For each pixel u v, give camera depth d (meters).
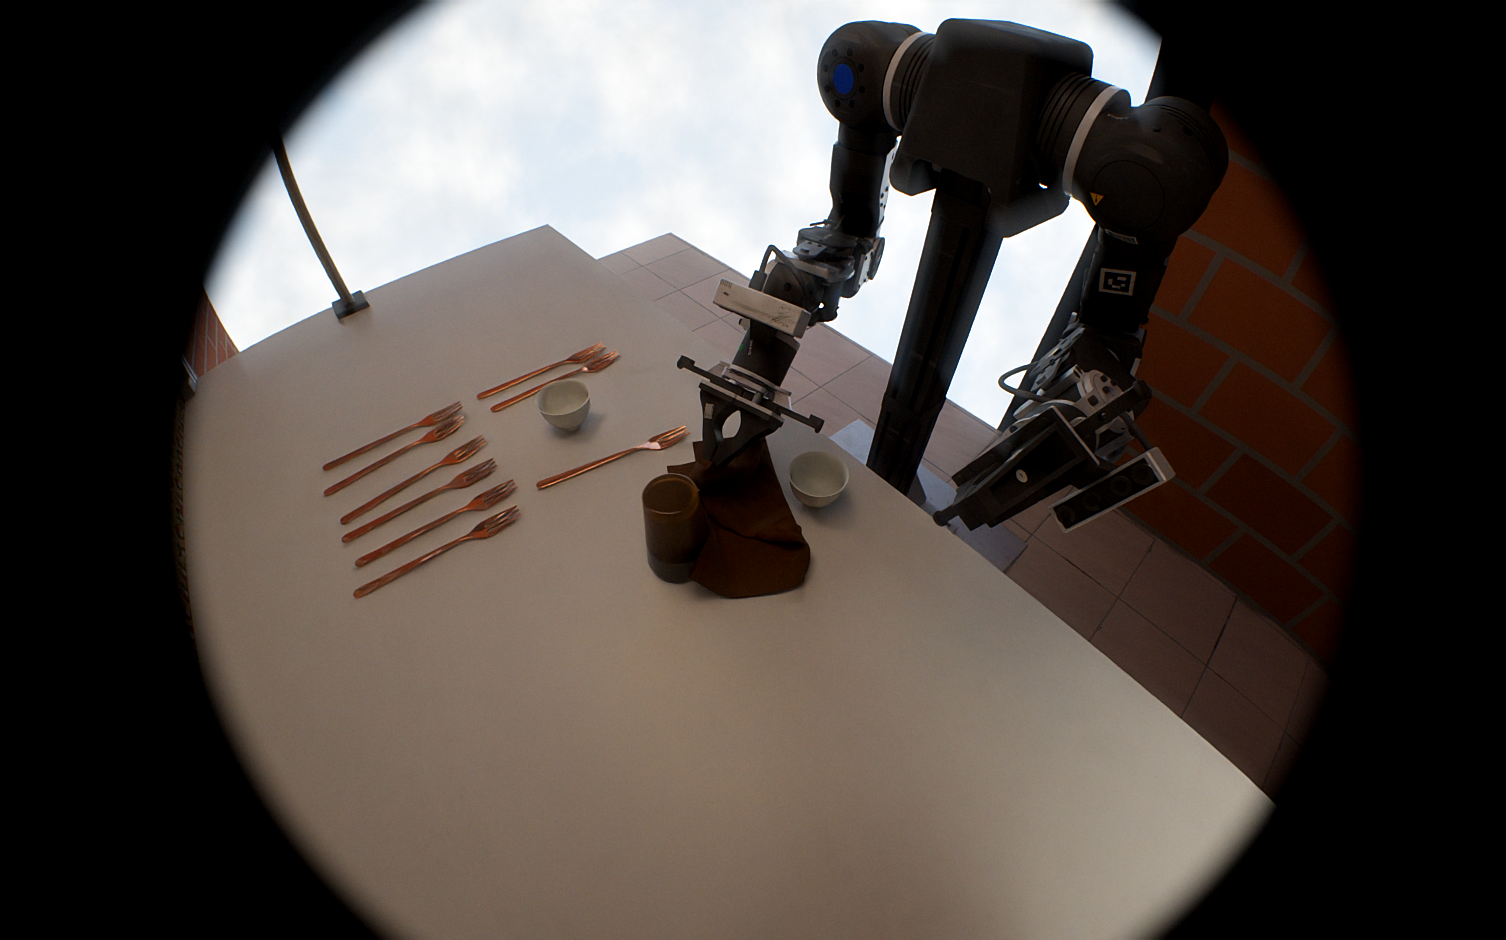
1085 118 0.362
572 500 0.612
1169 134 0.318
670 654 0.499
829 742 0.453
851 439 1.134
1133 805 0.415
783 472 0.649
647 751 0.443
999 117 0.397
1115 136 0.343
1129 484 0.354
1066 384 0.397
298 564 0.541
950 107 0.423
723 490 0.613
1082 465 0.299
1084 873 0.383
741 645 0.507
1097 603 1.414
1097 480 0.374
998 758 0.445
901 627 0.523
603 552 0.569
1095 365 0.438
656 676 0.486
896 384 0.712
